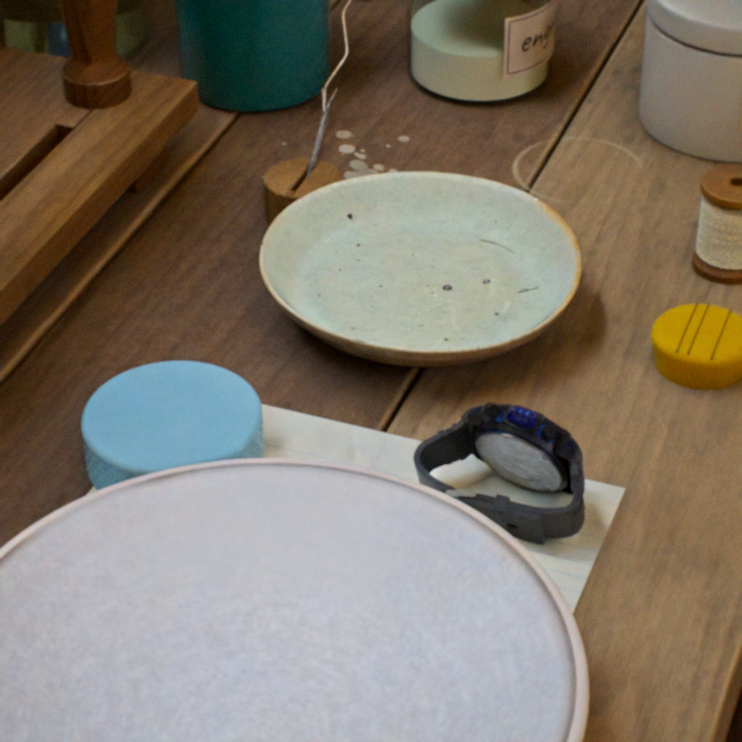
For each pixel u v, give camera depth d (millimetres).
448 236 926
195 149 1026
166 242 952
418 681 687
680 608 738
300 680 694
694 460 810
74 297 918
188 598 719
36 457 817
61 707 674
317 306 877
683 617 734
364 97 1070
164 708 684
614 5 1159
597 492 793
